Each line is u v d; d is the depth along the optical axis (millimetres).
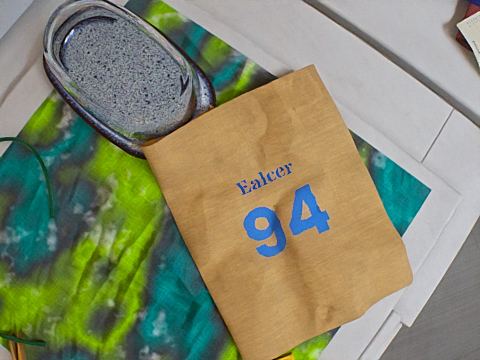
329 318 383
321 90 415
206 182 409
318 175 411
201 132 393
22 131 422
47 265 401
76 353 387
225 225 396
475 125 443
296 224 394
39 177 415
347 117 424
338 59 454
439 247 423
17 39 460
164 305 396
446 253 422
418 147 439
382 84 450
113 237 405
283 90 410
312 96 413
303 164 408
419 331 1278
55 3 467
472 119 461
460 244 423
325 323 384
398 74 452
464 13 464
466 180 433
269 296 387
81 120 423
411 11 464
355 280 384
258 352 376
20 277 399
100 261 402
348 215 404
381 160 416
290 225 394
